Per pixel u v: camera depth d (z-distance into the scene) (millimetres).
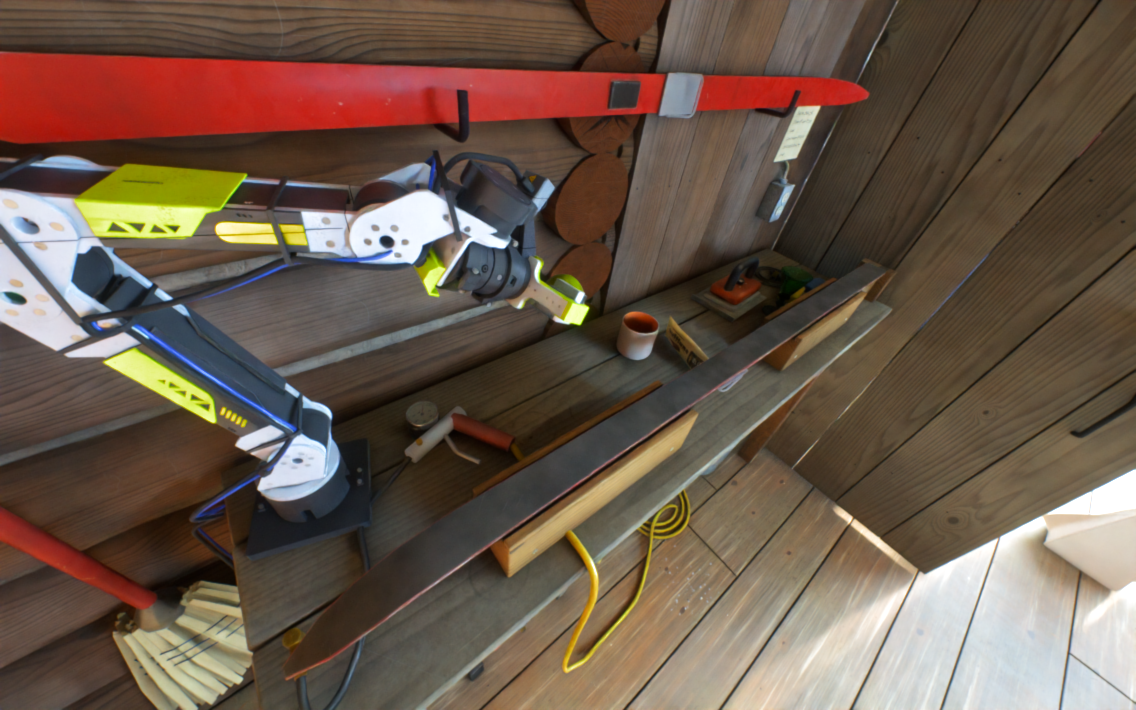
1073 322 922
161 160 381
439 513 563
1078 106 818
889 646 1214
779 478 1631
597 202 741
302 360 612
